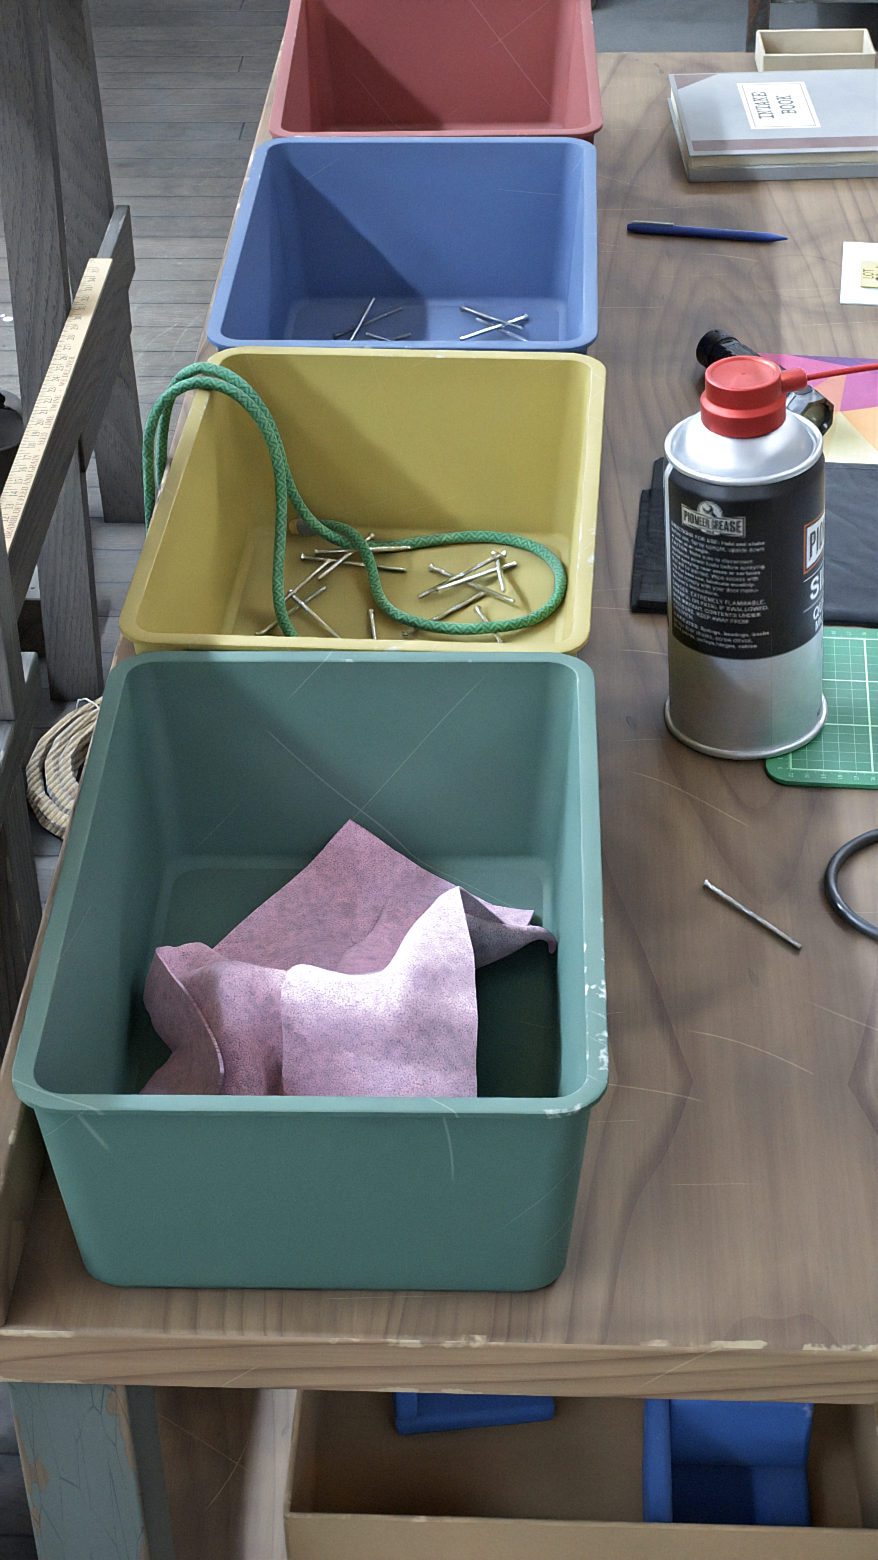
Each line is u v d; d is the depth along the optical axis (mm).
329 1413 1588
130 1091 1334
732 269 2145
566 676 1415
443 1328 1206
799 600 1513
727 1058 1354
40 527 2677
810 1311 1210
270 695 1433
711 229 2191
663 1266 1235
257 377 1739
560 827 1450
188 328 4004
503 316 2070
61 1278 1236
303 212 2059
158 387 3844
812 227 2210
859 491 1823
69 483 3020
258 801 1470
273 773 1460
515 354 1719
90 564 3090
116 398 3375
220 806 1473
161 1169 1166
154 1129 1148
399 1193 1172
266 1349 1209
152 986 1354
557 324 2056
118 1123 1146
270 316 1984
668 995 1396
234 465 1754
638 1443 1564
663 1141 1304
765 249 2176
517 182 2037
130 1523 1309
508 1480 1544
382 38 2353
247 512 1783
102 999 1302
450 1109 1126
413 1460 1557
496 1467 1552
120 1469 1284
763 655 1525
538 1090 1329
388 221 2060
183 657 1425
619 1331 1202
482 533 1776
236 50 4995
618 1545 1411
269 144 2025
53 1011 1197
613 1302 1217
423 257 2074
